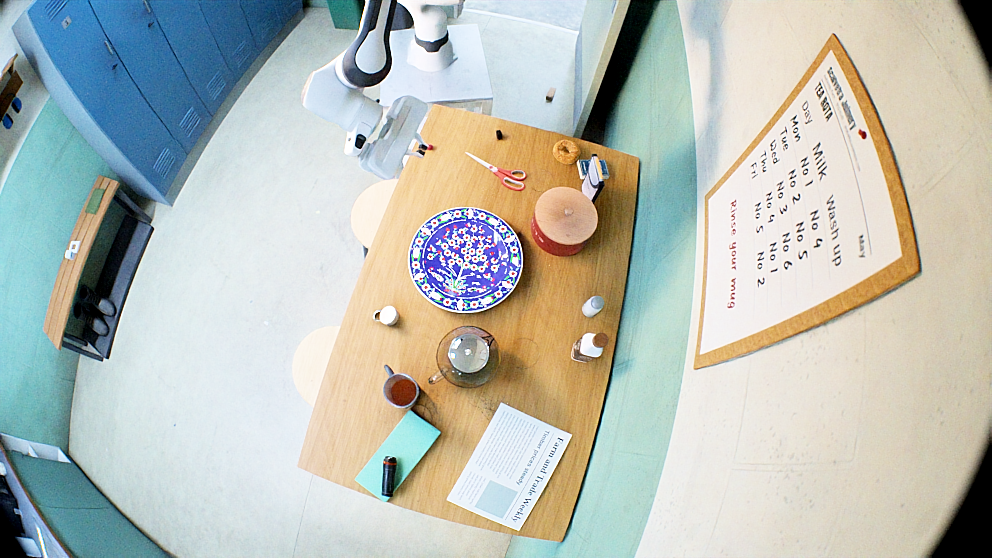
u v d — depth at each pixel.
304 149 2.160
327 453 0.923
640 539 0.531
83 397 1.473
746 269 0.511
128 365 1.613
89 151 1.456
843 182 0.307
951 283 0.127
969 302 0.098
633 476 0.679
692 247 0.757
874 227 0.247
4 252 0.831
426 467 0.927
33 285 1.119
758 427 0.379
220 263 1.882
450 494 0.897
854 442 0.207
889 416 0.172
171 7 1.342
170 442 1.491
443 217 1.148
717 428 0.472
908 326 0.181
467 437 0.962
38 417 1.034
